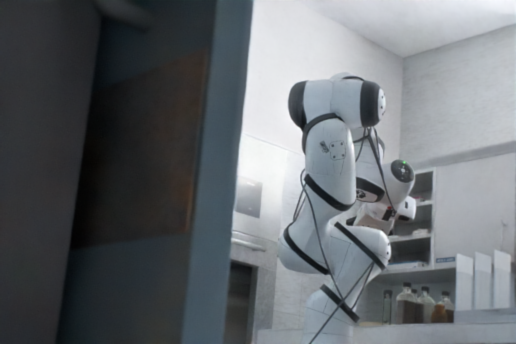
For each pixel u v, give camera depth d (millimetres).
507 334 1824
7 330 722
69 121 789
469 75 4857
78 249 791
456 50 4967
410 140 5058
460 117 4833
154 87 762
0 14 757
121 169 769
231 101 720
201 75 714
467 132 4774
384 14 4744
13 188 743
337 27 4882
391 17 4771
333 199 1930
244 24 742
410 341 2001
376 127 4992
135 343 695
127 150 770
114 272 741
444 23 4785
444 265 4284
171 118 731
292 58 4602
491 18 4684
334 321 1935
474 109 4776
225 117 713
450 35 4917
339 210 1944
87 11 818
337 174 1918
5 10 761
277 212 3958
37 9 782
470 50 4893
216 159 701
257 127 4364
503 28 4763
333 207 1938
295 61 4615
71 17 805
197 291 670
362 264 1961
